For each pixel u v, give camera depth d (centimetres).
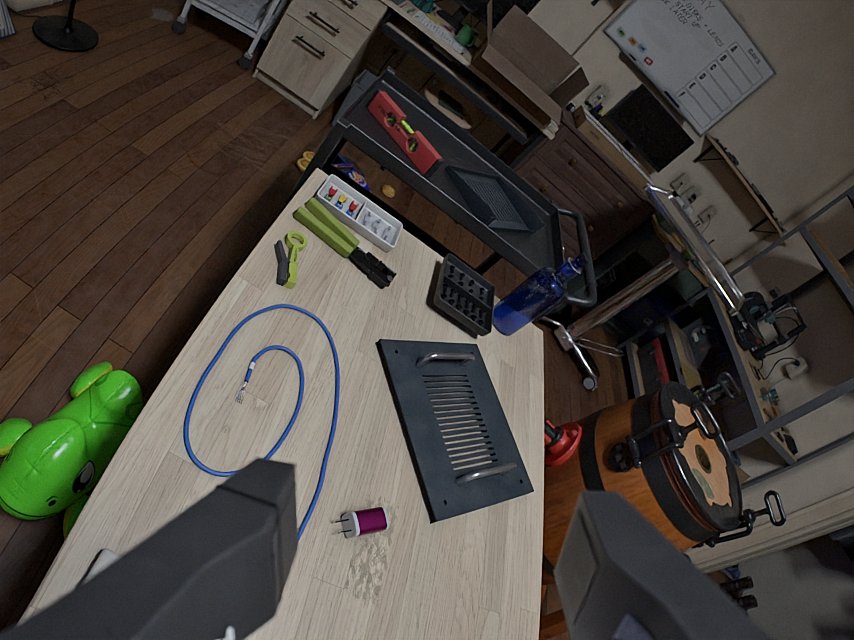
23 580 76.5
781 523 84.6
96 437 88.2
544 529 105.4
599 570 8.0
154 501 42.7
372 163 248.0
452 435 73.0
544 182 262.6
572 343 255.2
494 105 225.6
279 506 8.5
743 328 239.7
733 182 281.5
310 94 226.3
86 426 87.0
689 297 284.8
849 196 203.7
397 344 74.2
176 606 6.1
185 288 140.7
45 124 134.6
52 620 5.1
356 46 206.8
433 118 123.1
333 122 242.8
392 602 52.0
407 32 211.2
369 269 79.7
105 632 5.2
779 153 260.2
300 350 64.2
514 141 290.7
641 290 227.7
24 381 97.0
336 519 54.0
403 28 211.4
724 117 253.7
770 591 236.0
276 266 69.5
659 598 6.8
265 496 8.5
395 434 66.4
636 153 284.0
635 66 248.0
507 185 124.1
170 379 50.6
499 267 270.6
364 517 53.0
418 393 71.2
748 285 296.0
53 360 104.3
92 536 37.2
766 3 205.0
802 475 200.5
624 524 8.6
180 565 6.6
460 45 212.9
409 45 202.6
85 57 160.7
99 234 130.2
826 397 170.8
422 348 77.2
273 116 217.2
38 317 106.6
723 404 267.4
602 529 8.5
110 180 141.9
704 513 83.3
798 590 222.2
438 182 104.9
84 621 5.2
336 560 51.1
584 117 235.9
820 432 203.4
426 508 62.6
